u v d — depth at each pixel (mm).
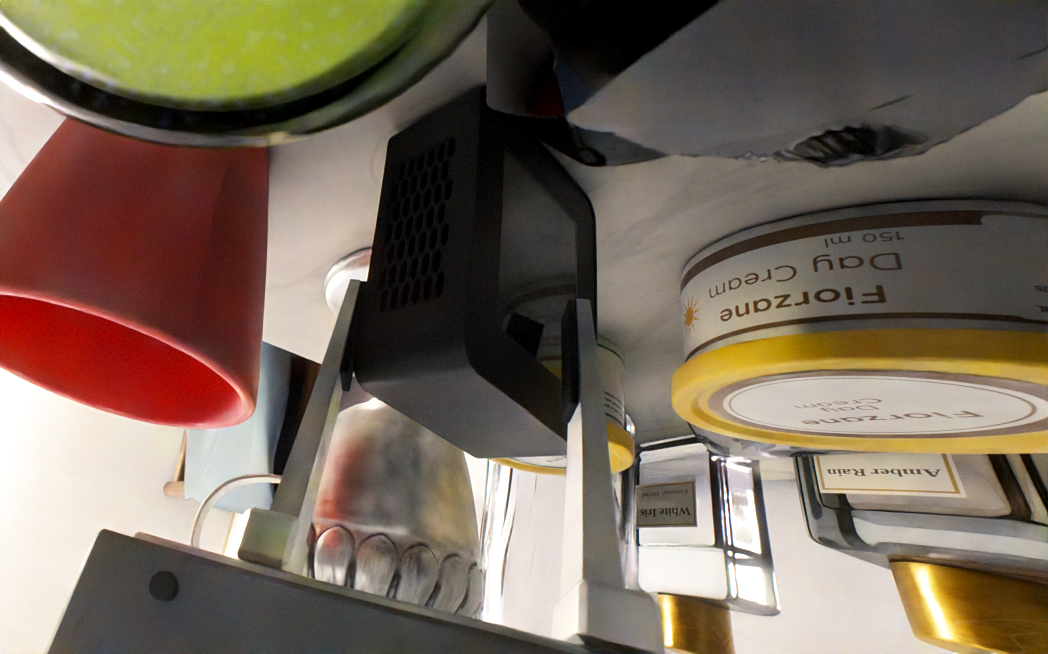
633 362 253
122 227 155
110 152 168
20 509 1192
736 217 165
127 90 85
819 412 161
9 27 79
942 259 140
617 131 95
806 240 154
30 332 233
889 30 72
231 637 104
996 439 153
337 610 101
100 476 1246
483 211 139
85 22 75
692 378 165
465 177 143
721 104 85
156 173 165
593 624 95
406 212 159
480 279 132
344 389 157
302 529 134
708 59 79
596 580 100
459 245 136
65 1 73
